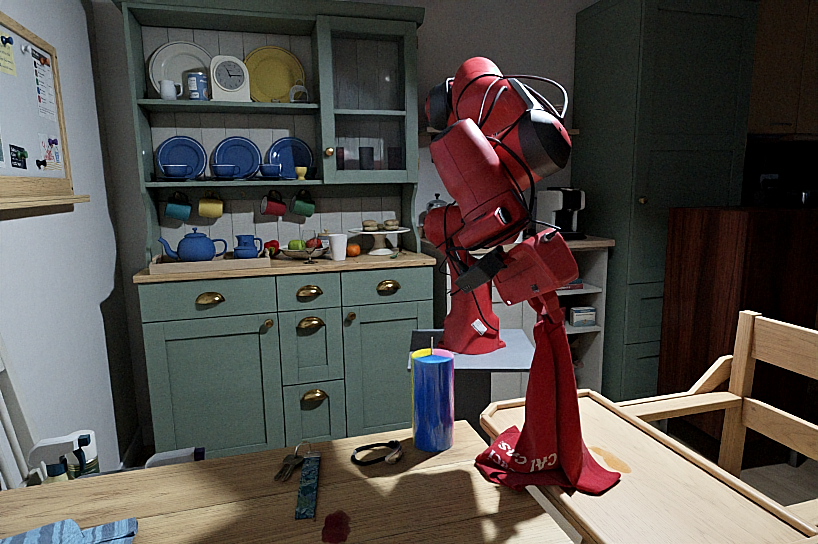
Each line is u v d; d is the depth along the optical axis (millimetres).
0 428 1160
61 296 1552
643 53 2194
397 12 2111
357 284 2060
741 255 1871
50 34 1597
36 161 1413
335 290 2039
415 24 2145
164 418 1930
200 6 1926
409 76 2172
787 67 2661
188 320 1900
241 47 2191
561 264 638
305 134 2320
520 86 864
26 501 702
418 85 2460
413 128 2211
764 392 1986
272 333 1995
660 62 2233
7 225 1251
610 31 2374
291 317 2006
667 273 2251
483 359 1309
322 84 2078
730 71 2344
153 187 2126
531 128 741
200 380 1953
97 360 1838
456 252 1307
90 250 1839
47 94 1519
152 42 2096
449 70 2491
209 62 2146
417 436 821
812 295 1962
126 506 688
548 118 748
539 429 724
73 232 1684
